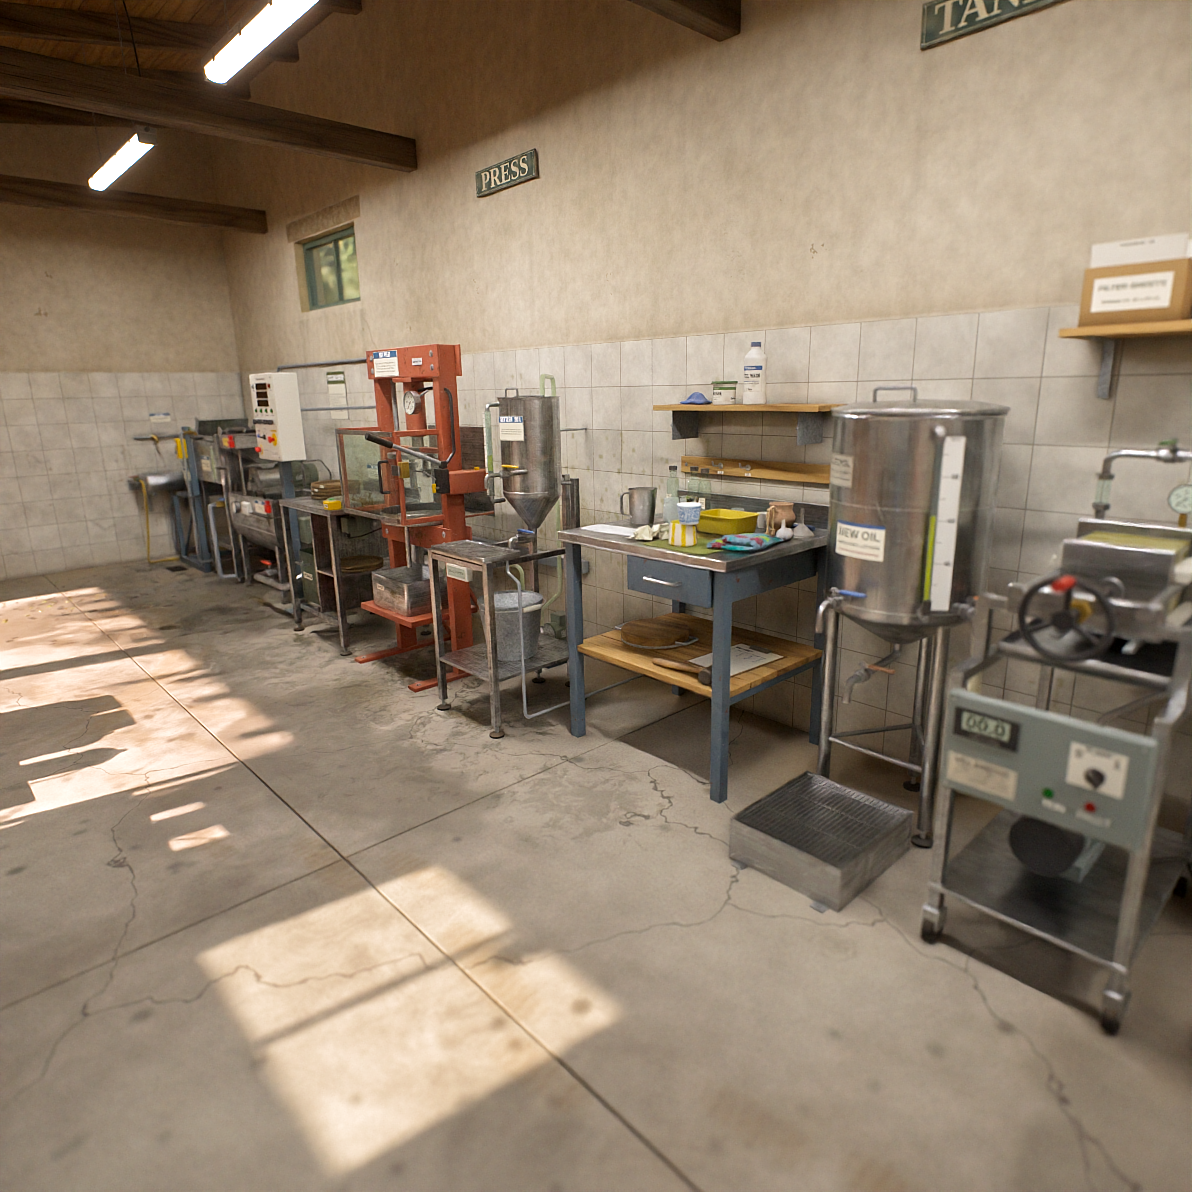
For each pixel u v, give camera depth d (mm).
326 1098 1567
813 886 2129
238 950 1990
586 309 3661
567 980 1868
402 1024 1747
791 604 3112
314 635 4582
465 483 3573
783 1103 1537
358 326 5301
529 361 4032
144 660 4203
